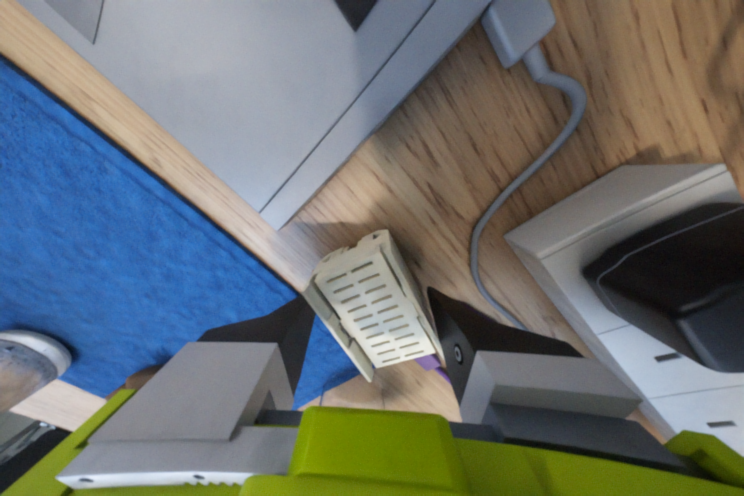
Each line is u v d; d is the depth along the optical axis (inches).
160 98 3.96
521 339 3.08
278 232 5.49
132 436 2.16
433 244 5.19
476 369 2.85
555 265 3.93
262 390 2.65
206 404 2.35
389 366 7.28
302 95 3.69
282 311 4.03
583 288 4.07
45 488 2.20
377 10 3.16
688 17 3.38
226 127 4.03
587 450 2.26
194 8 3.39
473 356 2.91
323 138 3.97
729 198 3.28
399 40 3.27
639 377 4.81
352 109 3.69
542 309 5.67
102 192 5.32
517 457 2.19
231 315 6.75
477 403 2.86
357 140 3.89
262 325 3.54
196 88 3.82
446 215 4.86
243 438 2.10
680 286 2.88
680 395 4.89
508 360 2.68
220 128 4.05
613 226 3.55
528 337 3.12
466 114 4.01
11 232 6.10
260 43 3.46
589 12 3.40
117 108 4.63
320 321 6.48
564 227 3.93
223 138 4.12
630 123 3.89
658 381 4.80
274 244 5.66
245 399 2.37
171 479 2.01
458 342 3.40
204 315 6.86
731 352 2.91
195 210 5.33
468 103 3.94
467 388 3.13
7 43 4.40
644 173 3.71
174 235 5.66
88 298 6.97
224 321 6.90
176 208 5.31
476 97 3.90
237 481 1.98
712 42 3.47
